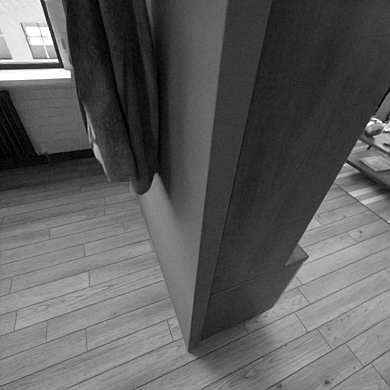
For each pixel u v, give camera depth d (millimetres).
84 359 1074
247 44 287
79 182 2037
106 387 1004
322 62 348
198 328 949
